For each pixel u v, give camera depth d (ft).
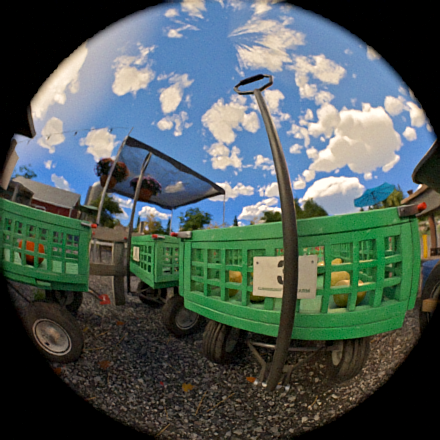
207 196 15.319
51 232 0.498
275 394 0.467
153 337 1.431
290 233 0.533
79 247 0.747
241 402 0.431
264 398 0.444
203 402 0.425
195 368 0.943
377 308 0.280
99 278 3.486
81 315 1.101
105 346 0.783
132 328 1.484
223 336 1.036
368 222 0.430
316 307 0.712
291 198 0.566
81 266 0.730
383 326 0.202
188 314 1.811
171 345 1.338
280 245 0.718
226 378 0.800
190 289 1.040
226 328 1.110
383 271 0.324
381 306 0.268
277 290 0.654
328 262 0.540
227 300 0.866
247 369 0.935
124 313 1.889
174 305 1.656
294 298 0.465
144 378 0.566
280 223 0.736
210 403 0.416
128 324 1.570
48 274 0.393
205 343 1.014
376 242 0.388
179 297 1.795
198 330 1.903
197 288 1.241
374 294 0.327
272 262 0.710
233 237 0.900
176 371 0.821
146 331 1.549
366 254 0.895
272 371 0.375
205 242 1.044
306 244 0.633
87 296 1.863
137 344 1.136
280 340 0.426
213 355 0.924
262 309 0.684
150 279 1.530
